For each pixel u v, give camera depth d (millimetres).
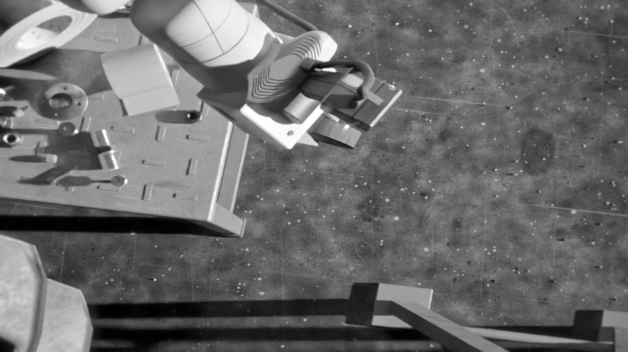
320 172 1661
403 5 1706
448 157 1665
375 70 1688
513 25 1701
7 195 1153
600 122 1675
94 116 1168
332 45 807
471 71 1688
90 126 1166
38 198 1153
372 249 1641
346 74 773
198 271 1635
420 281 1633
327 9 1704
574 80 1686
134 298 1628
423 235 1645
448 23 1701
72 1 699
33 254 861
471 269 1637
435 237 1645
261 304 1627
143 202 1152
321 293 1630
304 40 805
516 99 1681
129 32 1183
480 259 1639
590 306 1628
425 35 1698
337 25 1700
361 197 1655
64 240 1643
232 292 1630
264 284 1632
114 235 1644
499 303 1628
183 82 1174
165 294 1629
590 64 1690
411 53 1693
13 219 1648
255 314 1625
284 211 1651
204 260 1638
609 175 1661
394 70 1688
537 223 1648
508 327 1622
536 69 1689
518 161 1664
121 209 1151
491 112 1677
